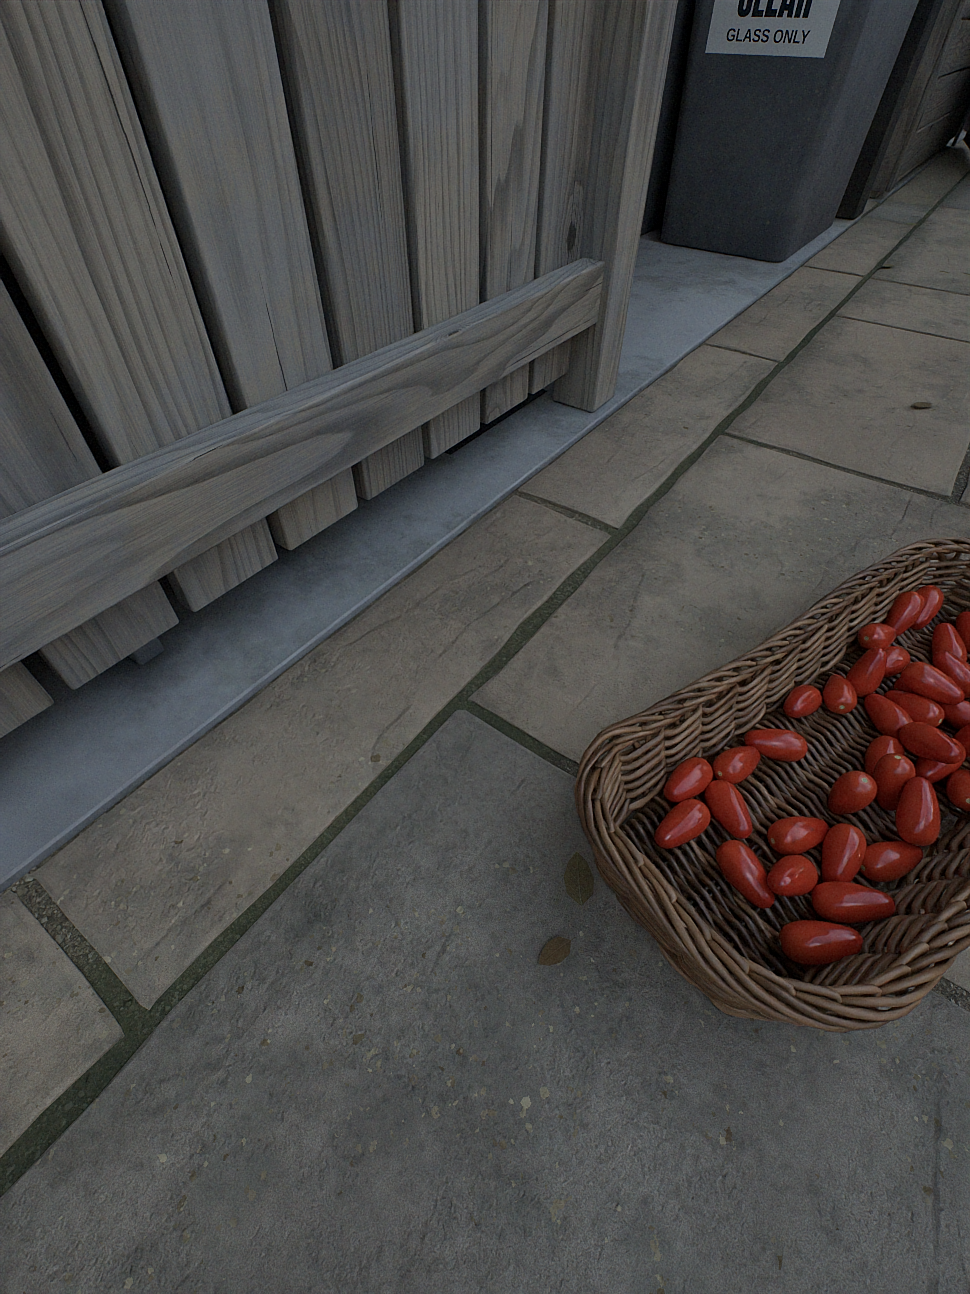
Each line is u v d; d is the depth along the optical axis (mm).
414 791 450
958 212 1783
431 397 579
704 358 1017
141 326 375
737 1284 278
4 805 439
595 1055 338
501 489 732
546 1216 293
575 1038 343
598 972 367
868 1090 328
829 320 1162
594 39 595
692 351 1050
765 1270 281
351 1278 278
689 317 1148
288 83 393
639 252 1453
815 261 1419
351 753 474
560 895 399
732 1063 336
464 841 424
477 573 627
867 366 1002
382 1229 289
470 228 569
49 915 392
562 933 382
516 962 371
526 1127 316
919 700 460
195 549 439
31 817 432
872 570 505
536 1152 309
